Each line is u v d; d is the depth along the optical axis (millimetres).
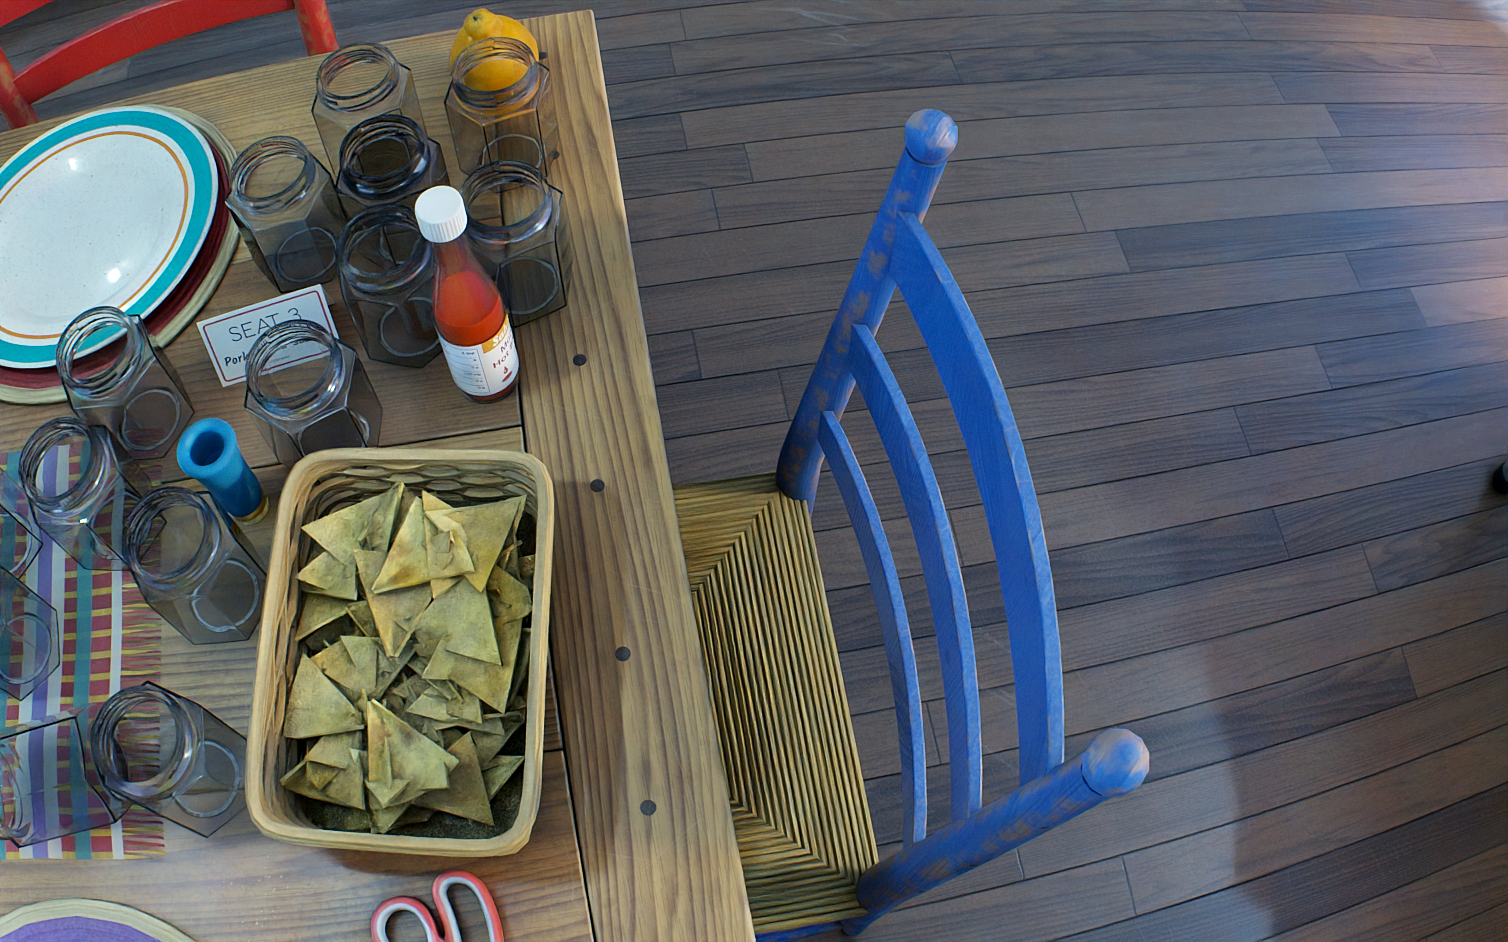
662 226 1796
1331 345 1749
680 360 1692
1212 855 1395
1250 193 1881
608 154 898
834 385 945
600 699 711
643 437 791
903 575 1559
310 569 687
